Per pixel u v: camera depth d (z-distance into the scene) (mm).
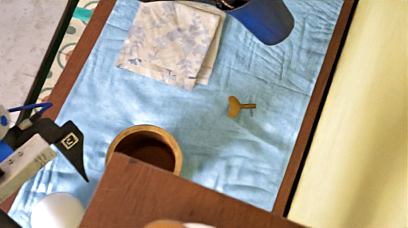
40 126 595
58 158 803
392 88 411
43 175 794
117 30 879
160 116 827
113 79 848
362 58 625
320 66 856
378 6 652
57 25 963
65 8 976
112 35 876
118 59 859
